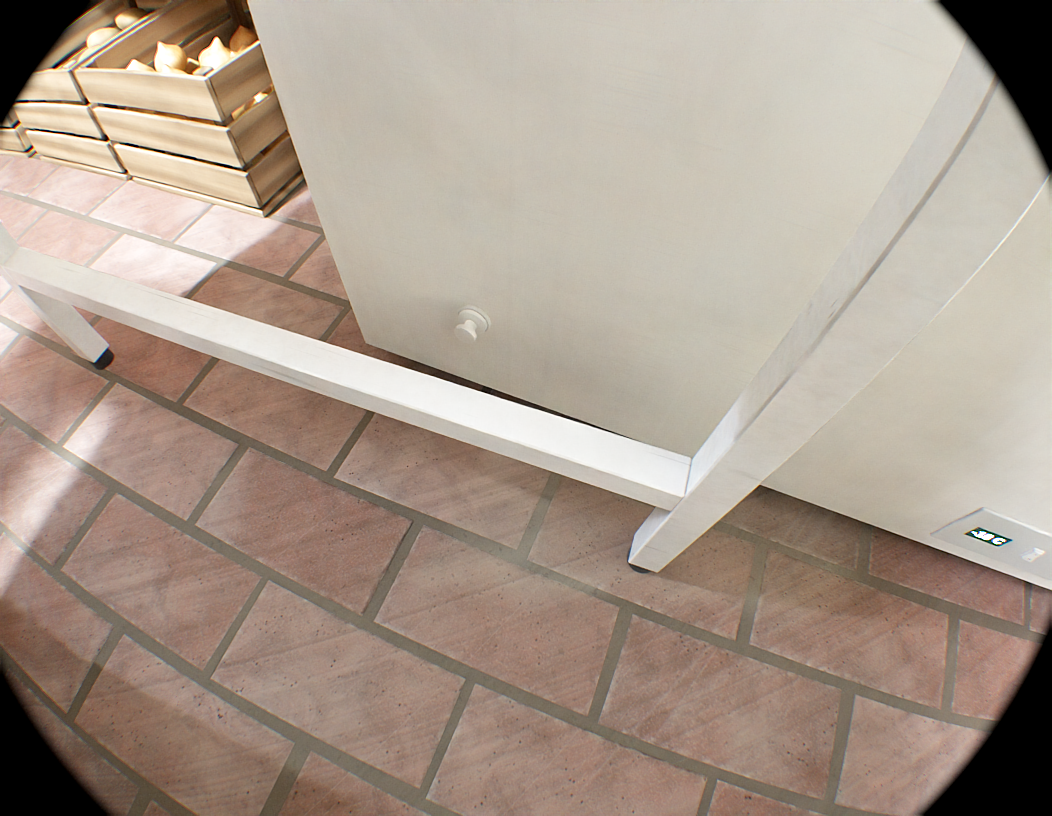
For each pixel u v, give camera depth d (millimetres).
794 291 332
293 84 350
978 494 408
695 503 360
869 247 172
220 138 709
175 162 797
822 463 468
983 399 330
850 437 423
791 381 226
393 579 534
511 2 253
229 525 558
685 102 263
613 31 247
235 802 416
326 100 352
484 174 356
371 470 597
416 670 487
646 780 437
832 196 270
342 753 446
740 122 260
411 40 292
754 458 287
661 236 341
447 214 401
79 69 686
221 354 443
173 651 486
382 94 332
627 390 498
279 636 498
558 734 458
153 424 624
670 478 365
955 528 454
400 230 438
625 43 250
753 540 561
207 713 457
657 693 478
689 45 239
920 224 147
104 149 841
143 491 577
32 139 904
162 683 468
